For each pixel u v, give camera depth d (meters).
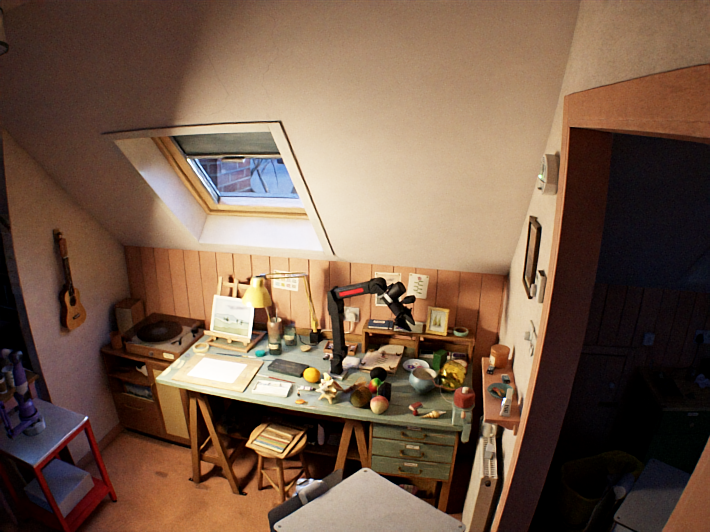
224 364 2.416
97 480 2.230
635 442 2.338
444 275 2.553
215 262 2.803
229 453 2.845
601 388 2.564
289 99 1.504
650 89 0.573
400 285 2.134
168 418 2.745
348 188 1.962
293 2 1.127
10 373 1.977
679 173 1.460
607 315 2.437
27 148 1.908
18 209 1.944
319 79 1.402
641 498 1.347
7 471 2.264
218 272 2.821
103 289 2.733
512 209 1.909
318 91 1.453
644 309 2.380
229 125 1.651
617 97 0.728
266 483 2.607
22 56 1.310
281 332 2.728
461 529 1.309
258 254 2.721
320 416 3.015
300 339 2.755
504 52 1.186
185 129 1.694
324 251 2.534
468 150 1.617
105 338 2.771
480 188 1.815
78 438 2.465
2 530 1.800
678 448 2.121
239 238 2.637
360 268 2.634
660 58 0.550
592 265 1.226
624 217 1.795
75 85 1.479
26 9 1.100
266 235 2.620
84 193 2.295
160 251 2.862
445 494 2.183
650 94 0.575
